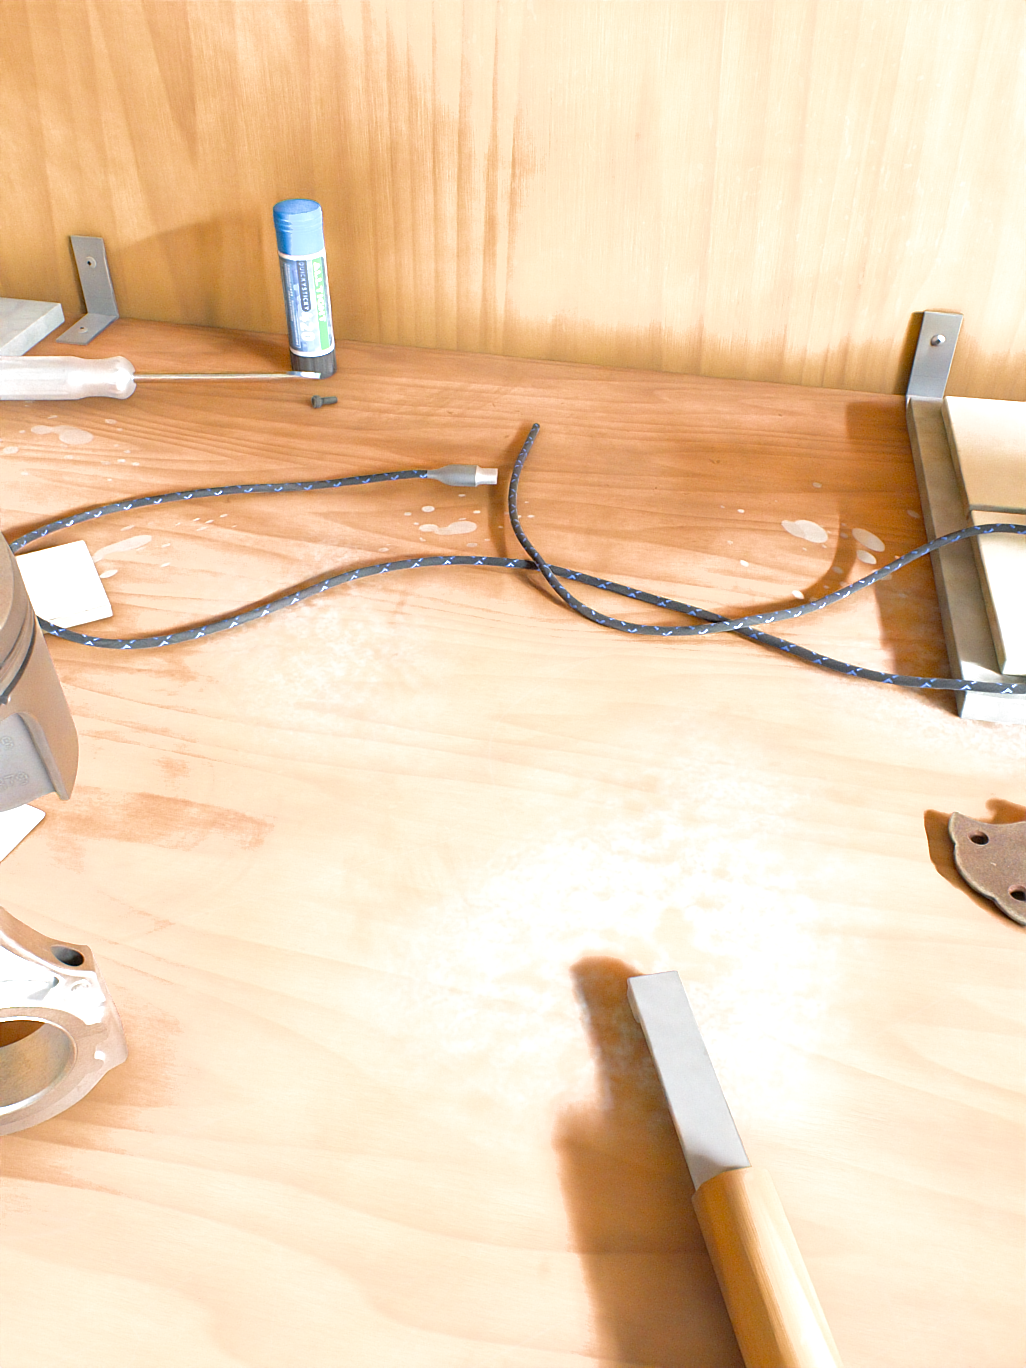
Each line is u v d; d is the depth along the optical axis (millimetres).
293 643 500
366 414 657
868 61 582
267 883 400
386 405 665
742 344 683
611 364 707
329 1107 337
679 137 621
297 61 638
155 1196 317
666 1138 331
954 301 644
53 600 506
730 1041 355
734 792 434
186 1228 310
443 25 612
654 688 479
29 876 401
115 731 457
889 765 446
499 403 668
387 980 370
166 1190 318
